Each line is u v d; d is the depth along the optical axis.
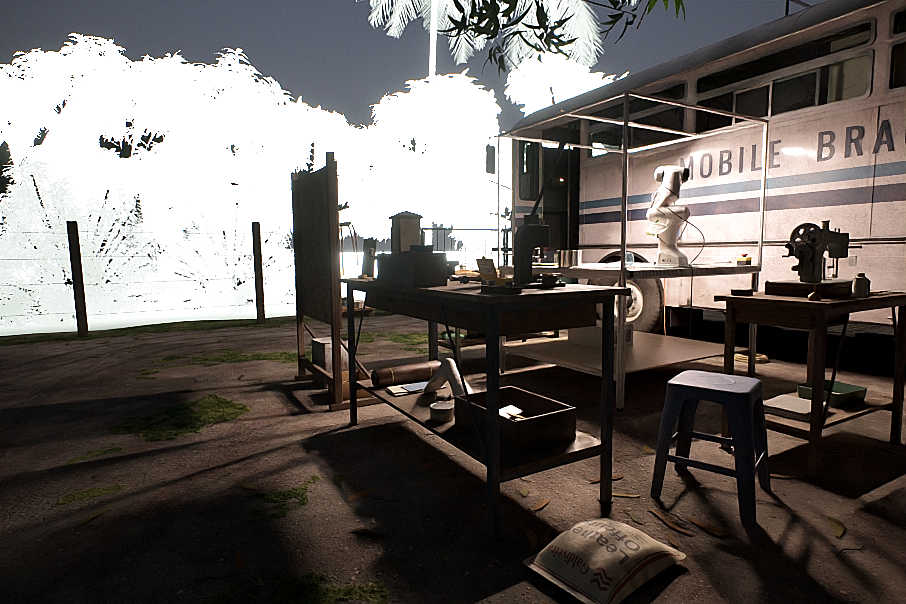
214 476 2.258
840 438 2.635
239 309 8.537
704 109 3.264
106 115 10.541
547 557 1.548
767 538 1.732
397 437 2.701
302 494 2.076
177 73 10.212
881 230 3.514
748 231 4.277
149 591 1.496
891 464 2.319
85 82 10.112
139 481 2.221
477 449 1.886
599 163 5.619
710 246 4.570
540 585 1.496
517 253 1.921
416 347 5.260
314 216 3.491
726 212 4.429
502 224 30.737
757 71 5.656
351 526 1.829
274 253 9.545
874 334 5.588
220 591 1.489
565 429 1.956
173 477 2.255
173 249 8.415
